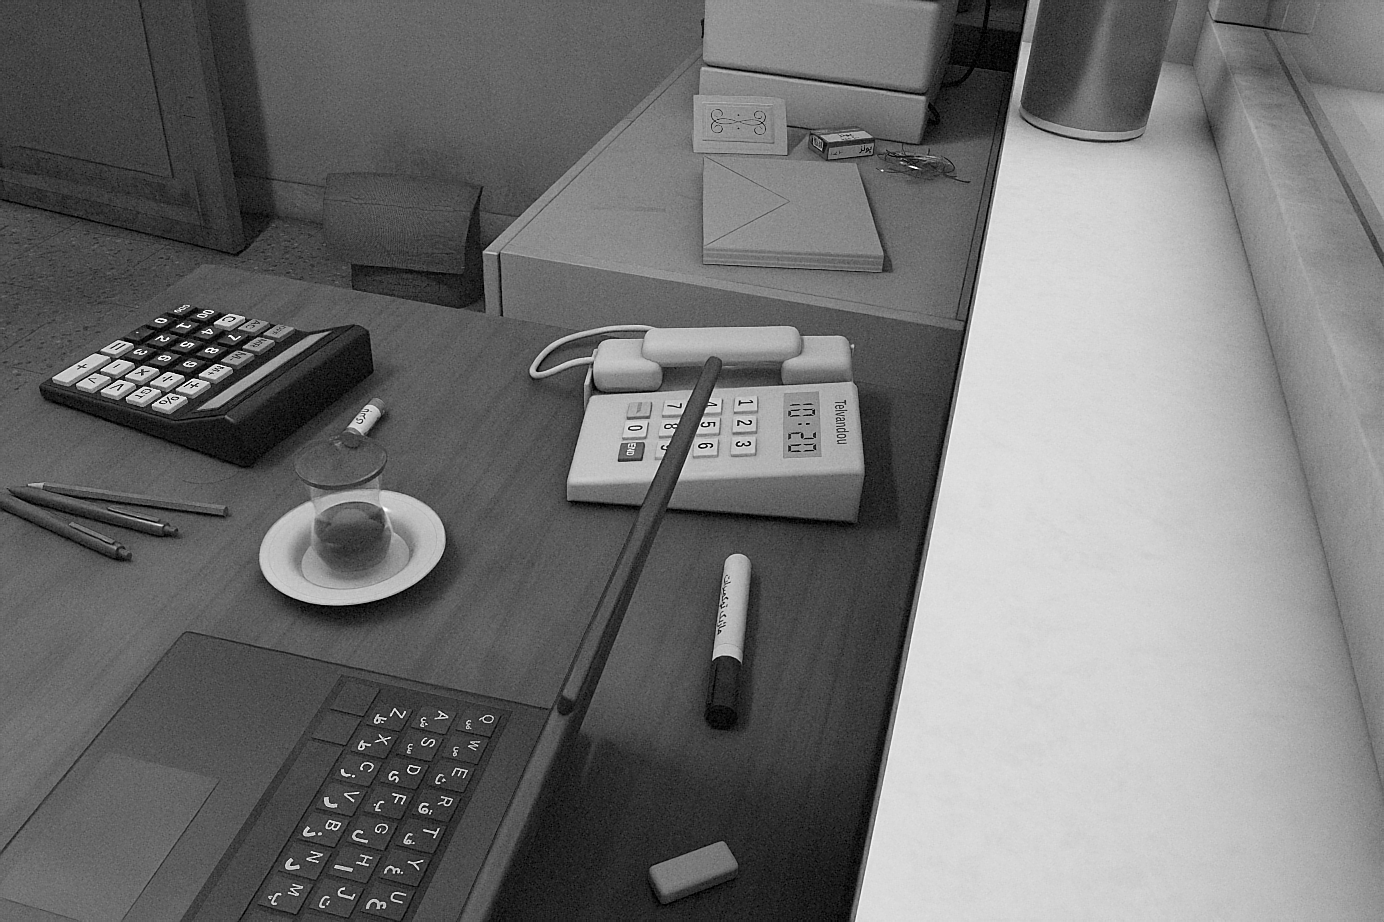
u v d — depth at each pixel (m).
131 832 0.555
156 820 0.562
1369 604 0.276
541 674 0.682
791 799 0.615
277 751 0.602
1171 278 0.459
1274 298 0.420
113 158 2.795
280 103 2.826
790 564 0.774
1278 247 0.428
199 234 2.805
